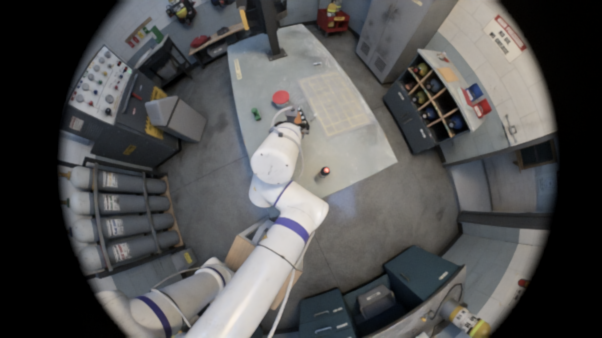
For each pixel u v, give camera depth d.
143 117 0.876
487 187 1.497
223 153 1.568
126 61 0.711
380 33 1.195
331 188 0.660
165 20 0.729
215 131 1.624
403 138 1.633
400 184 1.519
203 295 0.261
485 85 0.569
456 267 0.582
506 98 0.387
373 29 1.242
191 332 0.072
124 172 0.864
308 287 1.278
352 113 0.733
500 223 0.611
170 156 1.513
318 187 0.660
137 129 0.784
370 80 1.805
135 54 0.776
